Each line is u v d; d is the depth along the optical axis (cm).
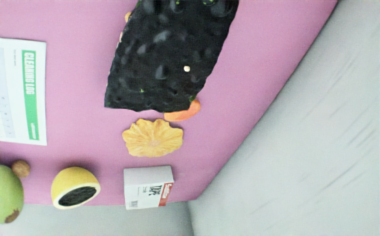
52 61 19.9
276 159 30.7
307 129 25.9
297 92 27.5
